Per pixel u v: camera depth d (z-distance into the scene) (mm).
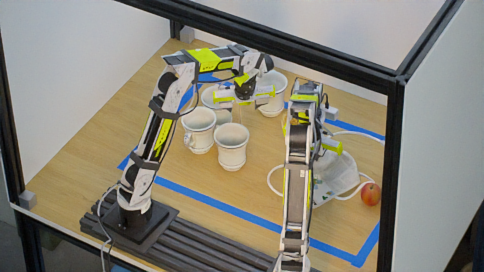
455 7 2708
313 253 3333
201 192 3535
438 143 2842
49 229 3501
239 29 2666
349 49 3778
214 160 3641
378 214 3443
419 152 2713
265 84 3801
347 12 3706
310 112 3004
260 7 3889
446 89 2774
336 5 3715
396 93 2529
